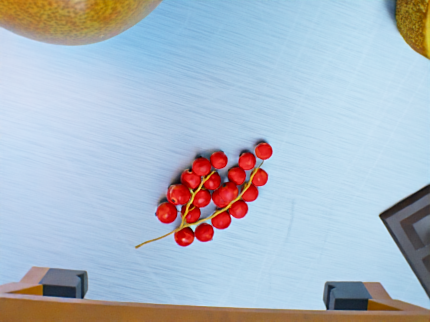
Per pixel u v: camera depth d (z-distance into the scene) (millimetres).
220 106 319
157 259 357
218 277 367
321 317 129
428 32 283
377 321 128
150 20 296
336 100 324
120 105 313
